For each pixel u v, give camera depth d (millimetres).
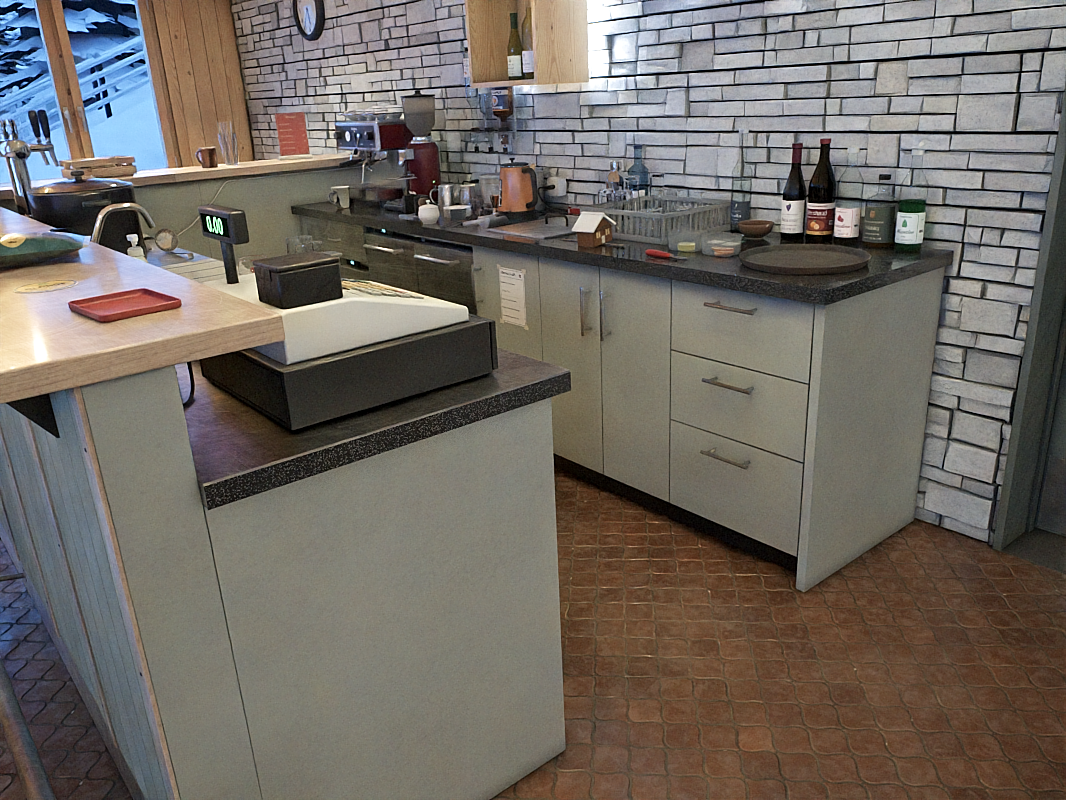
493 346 1594
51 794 1587
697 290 2484
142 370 1107
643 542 2779
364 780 1559
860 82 2606
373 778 1572
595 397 2961
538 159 3846
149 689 1251
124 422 1138
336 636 1442
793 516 2422
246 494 1252
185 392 1598
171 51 5703
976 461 2618
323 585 1401
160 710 1270
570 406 3082
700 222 2915
